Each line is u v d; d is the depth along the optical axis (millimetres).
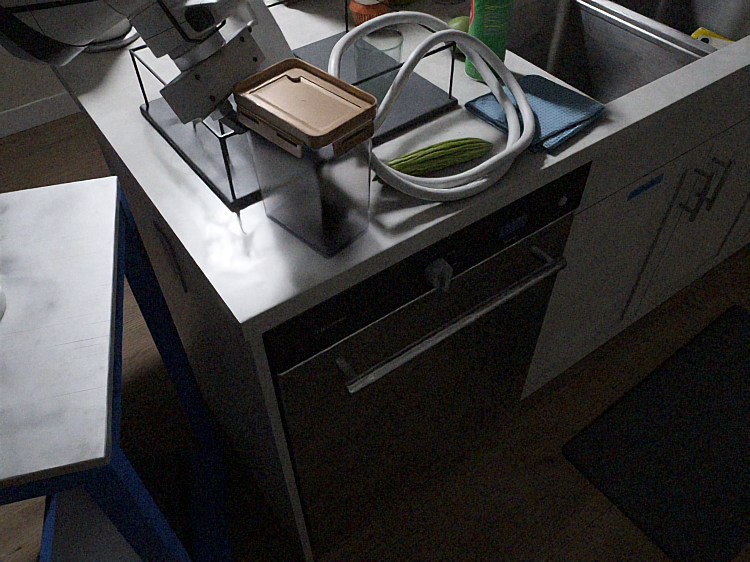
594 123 995
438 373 1175
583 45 1442
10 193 892
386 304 914
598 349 1821
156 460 1333
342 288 806
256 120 705
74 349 706
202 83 682
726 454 1585
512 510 1506
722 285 1982
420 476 1566
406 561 1430
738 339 1826
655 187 1264
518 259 1084
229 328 882
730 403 1683
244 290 766
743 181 1590
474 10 1009
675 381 1732
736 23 1519
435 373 1167
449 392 1261
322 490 1188
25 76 2490
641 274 1548
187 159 931
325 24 1233
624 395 1711
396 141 969
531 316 1271
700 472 1554
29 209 868
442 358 1146
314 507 1215
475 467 1581
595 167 1062
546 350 1470
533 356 1443
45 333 722
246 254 807
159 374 1780
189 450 1459
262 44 835
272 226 842
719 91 1109
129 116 1024
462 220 875
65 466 613
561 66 1517
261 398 917
